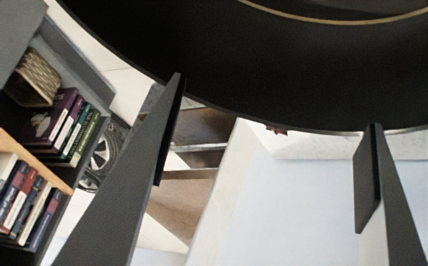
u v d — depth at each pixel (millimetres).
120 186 149
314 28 463
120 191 148
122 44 439
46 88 2224
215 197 752
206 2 469
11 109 2375
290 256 594
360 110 430
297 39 467
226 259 630
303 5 453
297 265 584
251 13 472
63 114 2272
